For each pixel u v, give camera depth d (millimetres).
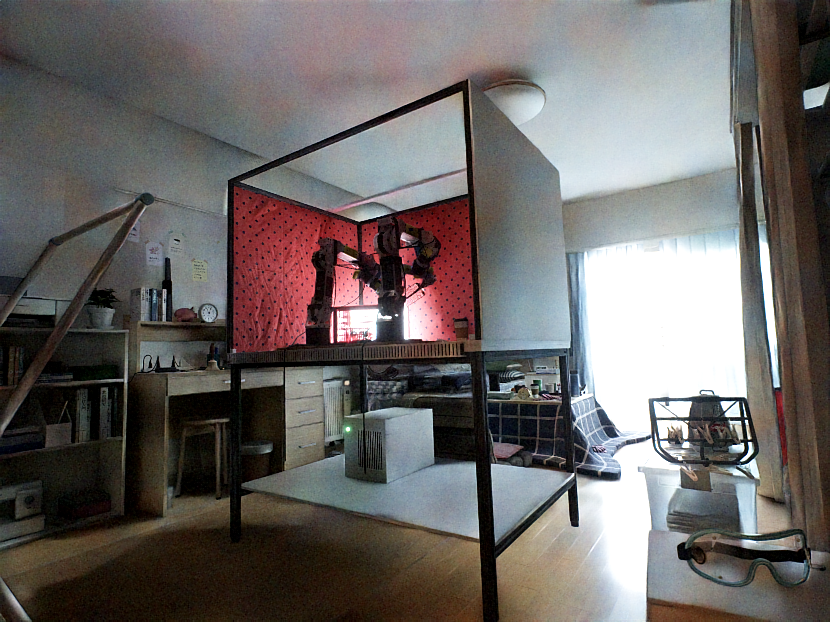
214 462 3063
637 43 2420
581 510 2136
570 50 2457
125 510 2383
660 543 805
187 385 2391
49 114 2460
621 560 1623
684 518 1514
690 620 608
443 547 1787
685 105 3068
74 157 2540
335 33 2261
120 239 901
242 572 1639
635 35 2357
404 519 1484
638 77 2728
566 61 2550
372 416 2040
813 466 868
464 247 2381
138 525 2155
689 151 3806
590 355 4901
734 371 4117
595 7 2152
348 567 1647
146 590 1535
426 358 1417
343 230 2694
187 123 3062
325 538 1918
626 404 4658
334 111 2980
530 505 1572
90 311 2334
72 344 2428
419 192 4538
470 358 1329
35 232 2365
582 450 2952
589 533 1869
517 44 2393
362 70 2563
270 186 3651
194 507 2391
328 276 1891
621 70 2652
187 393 2387
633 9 2174
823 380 904
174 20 2136
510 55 2480
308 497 1755
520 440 3309
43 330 2102
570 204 5070
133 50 2330
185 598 1474
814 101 3079
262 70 2530
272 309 2218
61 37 2219
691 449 1736
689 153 3846
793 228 910
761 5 983
